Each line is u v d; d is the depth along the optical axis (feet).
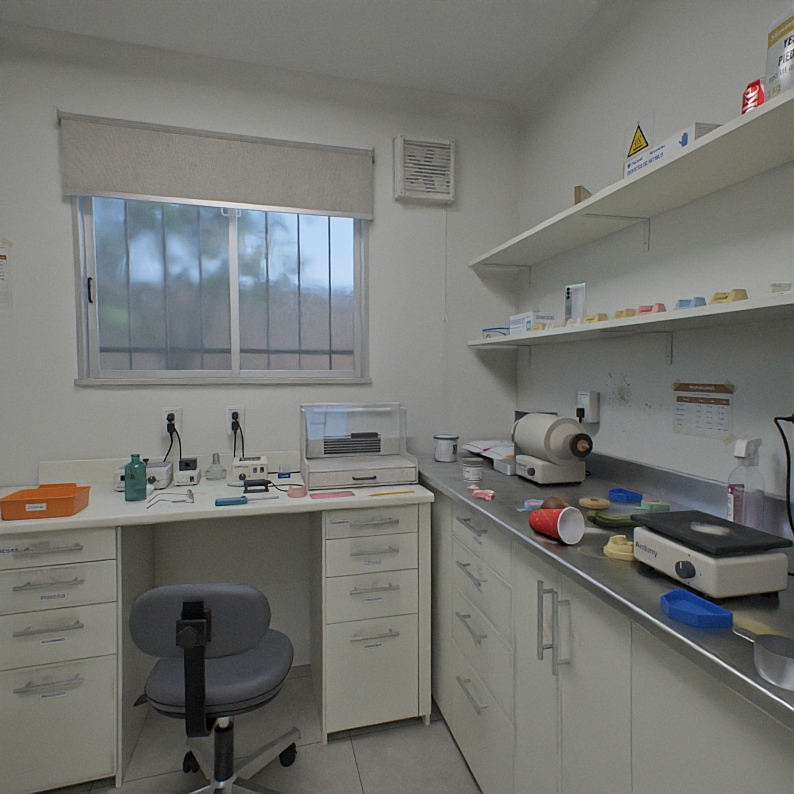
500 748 4.664
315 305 7.639
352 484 6.268
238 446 7.183
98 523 5.089
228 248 7.228
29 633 4.978
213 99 6.926
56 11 5.940
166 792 5.327
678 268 5.050
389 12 5.855
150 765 5.681
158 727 6.260
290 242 7.512
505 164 8.015
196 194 6.779
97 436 6.739
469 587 5.294
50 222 6.514
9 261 6.422
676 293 5.075
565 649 3.626
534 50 6.543
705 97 4.764
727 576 2.787
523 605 4.196
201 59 6.717
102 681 5.268
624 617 3.030
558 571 3.490
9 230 6.412
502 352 8.137
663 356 5.241
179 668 4.667
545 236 6.086
